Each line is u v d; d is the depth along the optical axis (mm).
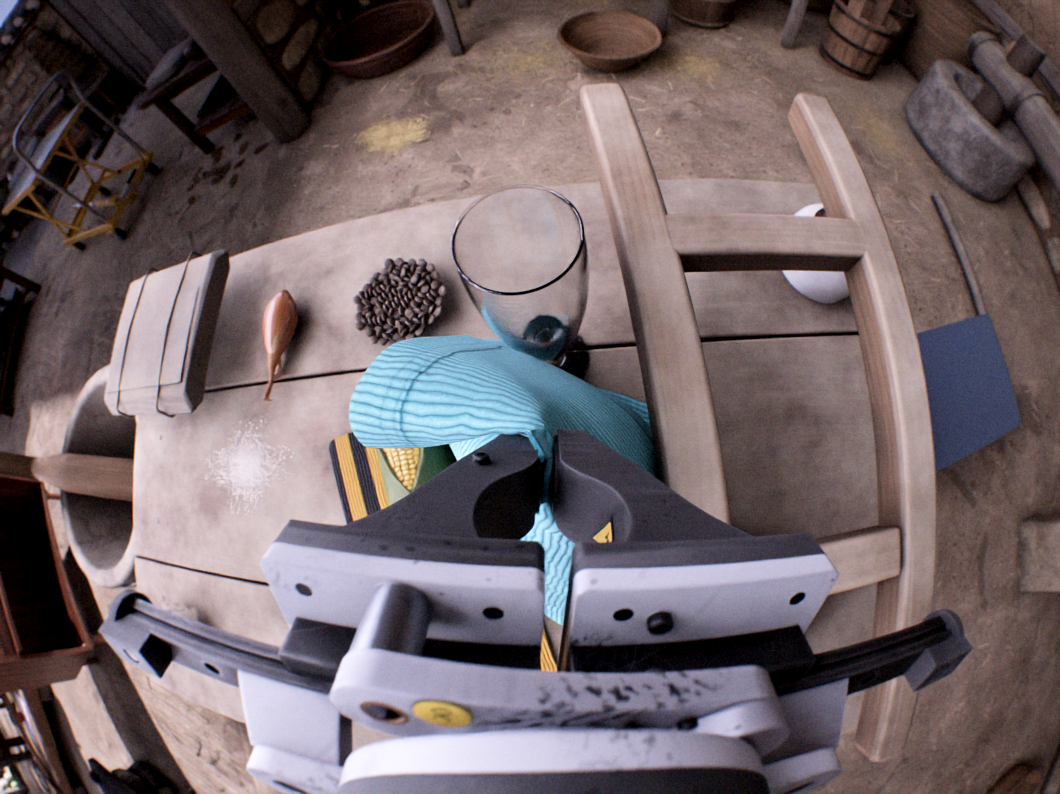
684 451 193
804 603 56
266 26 913
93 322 1314
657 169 1055
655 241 216
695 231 215
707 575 55
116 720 913
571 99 1149
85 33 1123
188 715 896
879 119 1017
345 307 391
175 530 371
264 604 341
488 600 55
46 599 914
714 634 58
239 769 842
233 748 860
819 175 232
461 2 1335
